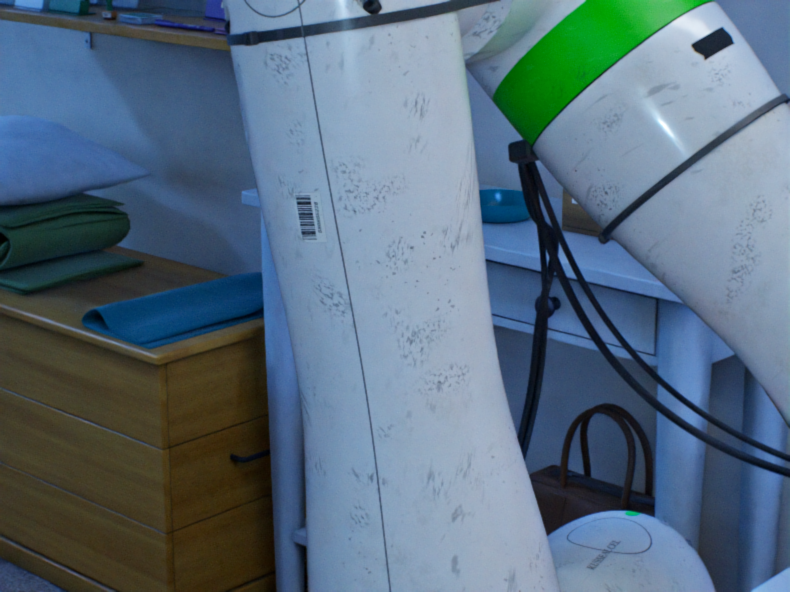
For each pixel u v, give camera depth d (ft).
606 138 2.837
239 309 10.140
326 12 2.394
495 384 2.607
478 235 2.573
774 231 2.807
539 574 2.626
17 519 10.839
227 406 9.938
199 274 11.068
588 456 8.808
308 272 2.509
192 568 9.974
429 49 2.452
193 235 11.462
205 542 10.012
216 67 10.964
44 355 10.259
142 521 9.902
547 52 2.848
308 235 2.486
